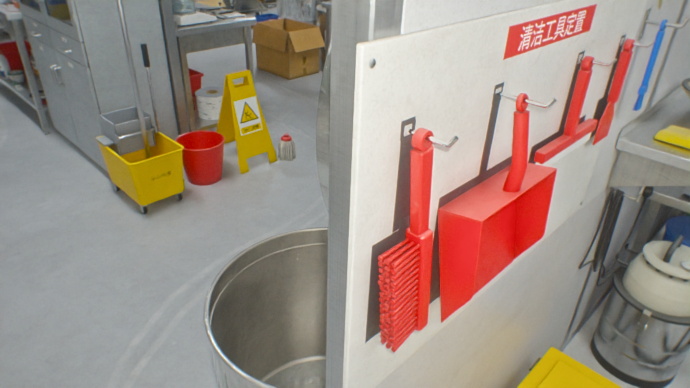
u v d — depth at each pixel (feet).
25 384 5.815
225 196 9.646
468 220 2.211
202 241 8.354
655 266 5.536
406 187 2.043
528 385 4.539
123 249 8.096
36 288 7.232
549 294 4.772
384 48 1.617
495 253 2.818
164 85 9.892
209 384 5.896
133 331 6.577
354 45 1.673
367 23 1.600
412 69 1.769
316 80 16.146
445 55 1.885
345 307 2.261
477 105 2.217
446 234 2.334
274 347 5.854
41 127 12.208
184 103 10.285
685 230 6.789
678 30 4.497
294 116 13.368
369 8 1.573
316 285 5.655
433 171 2.156
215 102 11.100
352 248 1.937
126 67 9.224
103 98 9.137
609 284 7.246
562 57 2.704
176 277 7.540
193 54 18.372
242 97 10.190
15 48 14.601
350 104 1.784
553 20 2.444
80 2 8.279
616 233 6.101
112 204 9.266
